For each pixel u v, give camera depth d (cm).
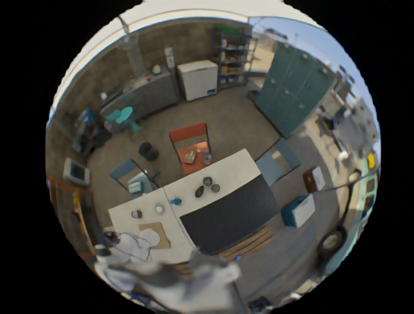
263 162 129.3
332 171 172.3
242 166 97.5
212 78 201.0
